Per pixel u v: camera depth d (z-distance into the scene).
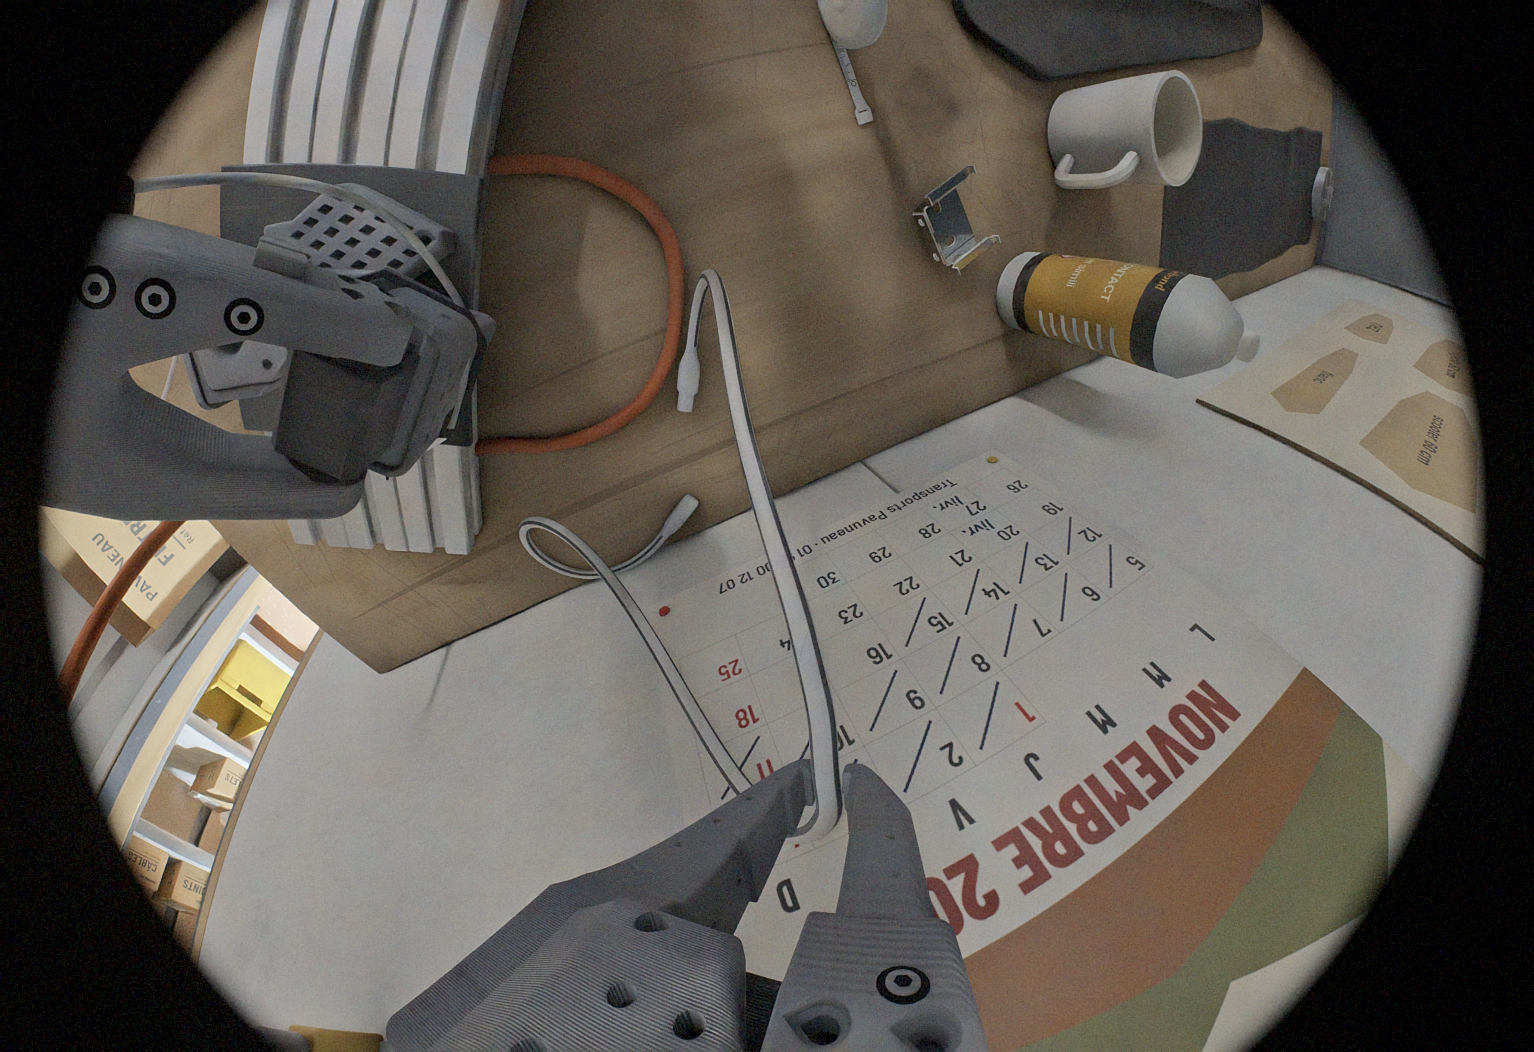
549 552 0.309
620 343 0.246
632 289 0.231
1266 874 0.081
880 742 0.178
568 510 0.296
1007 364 0.348
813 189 0.228
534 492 0.280
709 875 0.061
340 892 0.165
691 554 0.328
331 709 0.301
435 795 0.213
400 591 0.283
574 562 0.321
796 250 0.247
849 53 0.185
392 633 0.299
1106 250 0.310
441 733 0.252
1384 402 0.193
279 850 0.189
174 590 0.657
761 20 0.165
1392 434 0.171
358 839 0.194
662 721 0.222
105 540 0.478
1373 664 0.105
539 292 0.215
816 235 0.245
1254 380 0.274
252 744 1.091
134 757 0.383
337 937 0.141
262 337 0.055
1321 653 0.124
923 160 0.233
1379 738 0.084
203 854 0.501
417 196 0.138
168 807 0.642
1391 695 0.092
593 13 0.143
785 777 0.093
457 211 0.148
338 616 0.273
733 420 0.143
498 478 0.266
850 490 0.333
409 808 0.208
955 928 0.115
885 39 0.183
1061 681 0.171
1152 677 0.155
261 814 0.217
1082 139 0.214
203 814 0.717
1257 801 0.100
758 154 0.209
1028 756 0.153
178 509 0.055
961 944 0.110
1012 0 0.168
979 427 0.349
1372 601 0.123
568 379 0.248
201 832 0.675
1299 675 0.122
